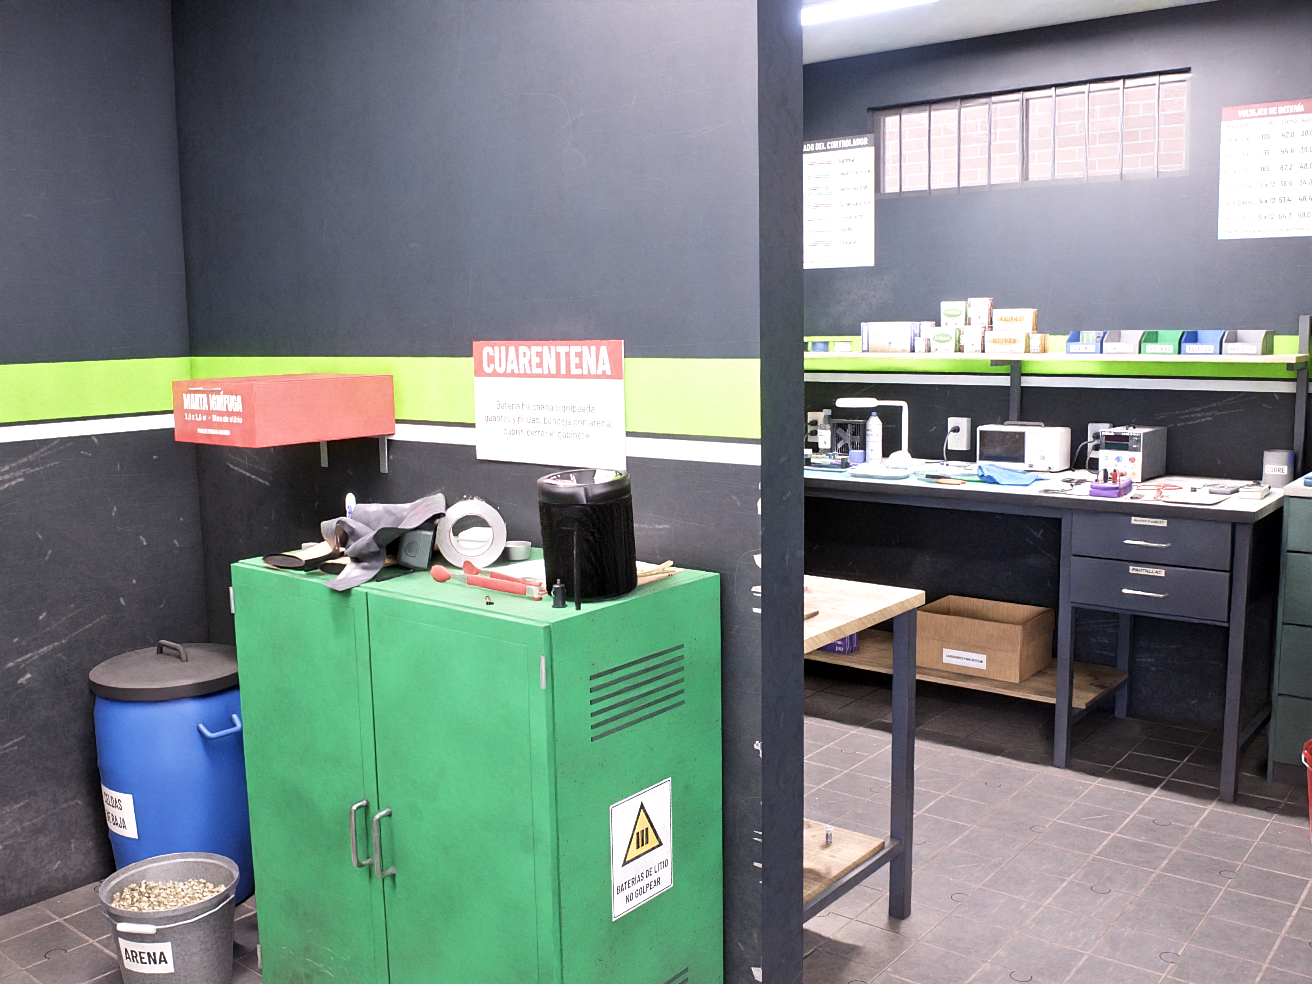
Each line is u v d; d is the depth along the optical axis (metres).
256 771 2.362
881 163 4.695
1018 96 4.320
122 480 3.060
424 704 2.008
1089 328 4.208
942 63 4.427
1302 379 3.759
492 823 1.936
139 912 2.400
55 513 2.930
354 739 2.143
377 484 2.747
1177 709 4.167
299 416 2.486
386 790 2.104
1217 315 3.938
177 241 3.128
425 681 1.999
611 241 2.236
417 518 2.192
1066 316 4.254
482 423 2.499
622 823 1.991
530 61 2.309
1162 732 4.063
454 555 2.225
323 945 2.289
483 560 2.234
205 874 2.668
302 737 2.246
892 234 4.637
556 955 1.890
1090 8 3.929
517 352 2.412
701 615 2.121
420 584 2.106
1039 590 4.435
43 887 2.965
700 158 2.090
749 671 2.153
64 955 2.700
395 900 2.128
